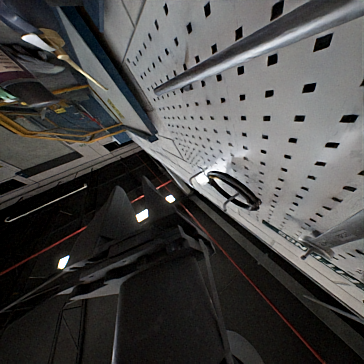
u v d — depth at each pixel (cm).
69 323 205.8
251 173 29.0
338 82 10.2
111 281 7.1
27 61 45.0
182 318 6.1
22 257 347.7
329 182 16.7
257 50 7.8
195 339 5.6
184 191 317.7
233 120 21.5
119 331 6.1
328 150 14.2
